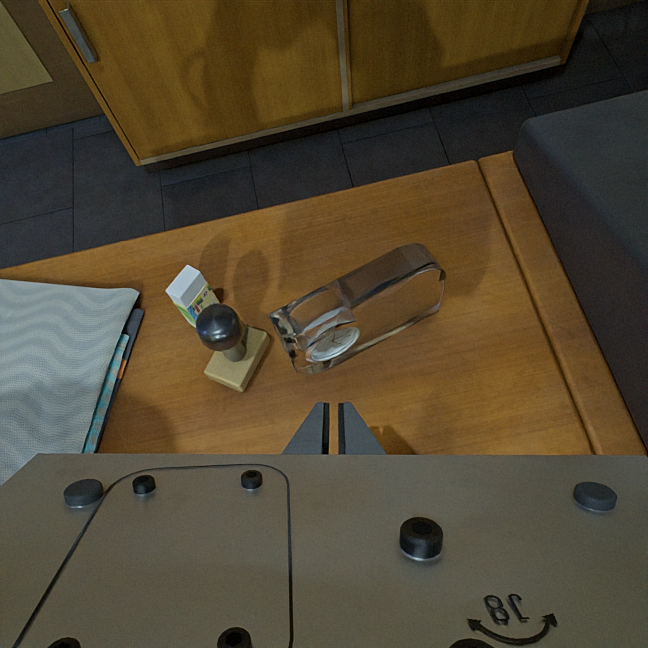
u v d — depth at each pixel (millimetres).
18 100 1642
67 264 363
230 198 1548
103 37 1180
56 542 72
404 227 340
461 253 327
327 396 303
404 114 1585
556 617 58
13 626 58
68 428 299
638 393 258
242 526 75
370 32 1300
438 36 1344
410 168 1506
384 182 355
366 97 1477
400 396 297
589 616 58
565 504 78
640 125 293
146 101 1347
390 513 77
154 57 1244
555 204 299
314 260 339
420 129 1555
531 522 74
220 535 73
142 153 1497
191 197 1569
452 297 316
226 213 1529
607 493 78
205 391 314
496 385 293
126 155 1667
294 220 353
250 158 1597
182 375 320
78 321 330
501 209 336
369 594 62
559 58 1461
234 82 1342
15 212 1636
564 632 56
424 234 336
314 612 59
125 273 354
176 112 1393
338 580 64
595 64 1563
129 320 333
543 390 288
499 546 69
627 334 256
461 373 298
